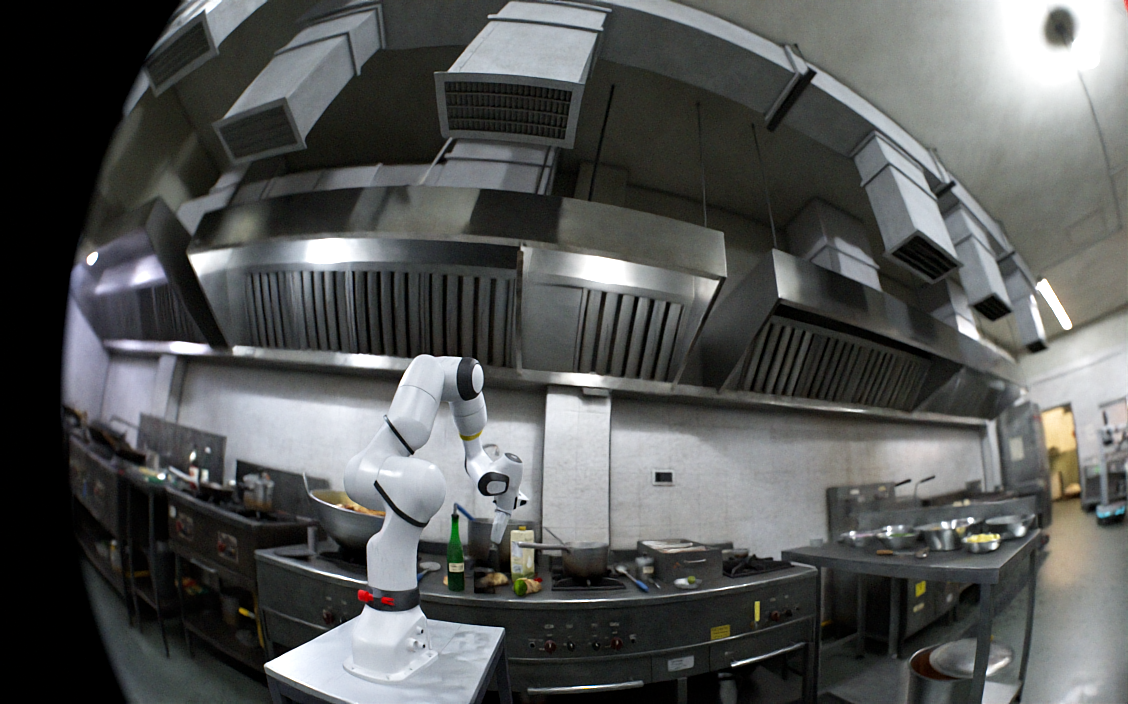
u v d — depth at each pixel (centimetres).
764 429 256.7
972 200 226.4
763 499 243.4
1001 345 537.7
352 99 119.2
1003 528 106.3
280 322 113.2
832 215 276.9
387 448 55.0
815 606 145.7
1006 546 96.7
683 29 119.0
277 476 114.6
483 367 173.1
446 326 160.7
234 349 97.4
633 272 182.1
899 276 377.6
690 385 241.6
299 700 20.3
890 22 116.6
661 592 125.7
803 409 258.8
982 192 225.9
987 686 98.4
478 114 87.5
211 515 51.7
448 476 170.2
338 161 159.2
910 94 161.2
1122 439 255.5
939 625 206.6
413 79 130.3
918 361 276.8
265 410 119.1
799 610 142.1
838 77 163.1
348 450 145.8
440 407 176.2
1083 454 404.7
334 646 36.5
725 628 127.9
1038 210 219.2
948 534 116.7
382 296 137.1
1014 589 216.6
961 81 136.8
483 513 173.9
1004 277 285.0
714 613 127.9
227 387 101.8
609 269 177.1
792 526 247.7
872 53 140.6
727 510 231.2
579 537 178.6
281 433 123.7
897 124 188.0
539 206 128.7
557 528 175.3
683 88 181.3
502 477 104.6
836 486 272.1
